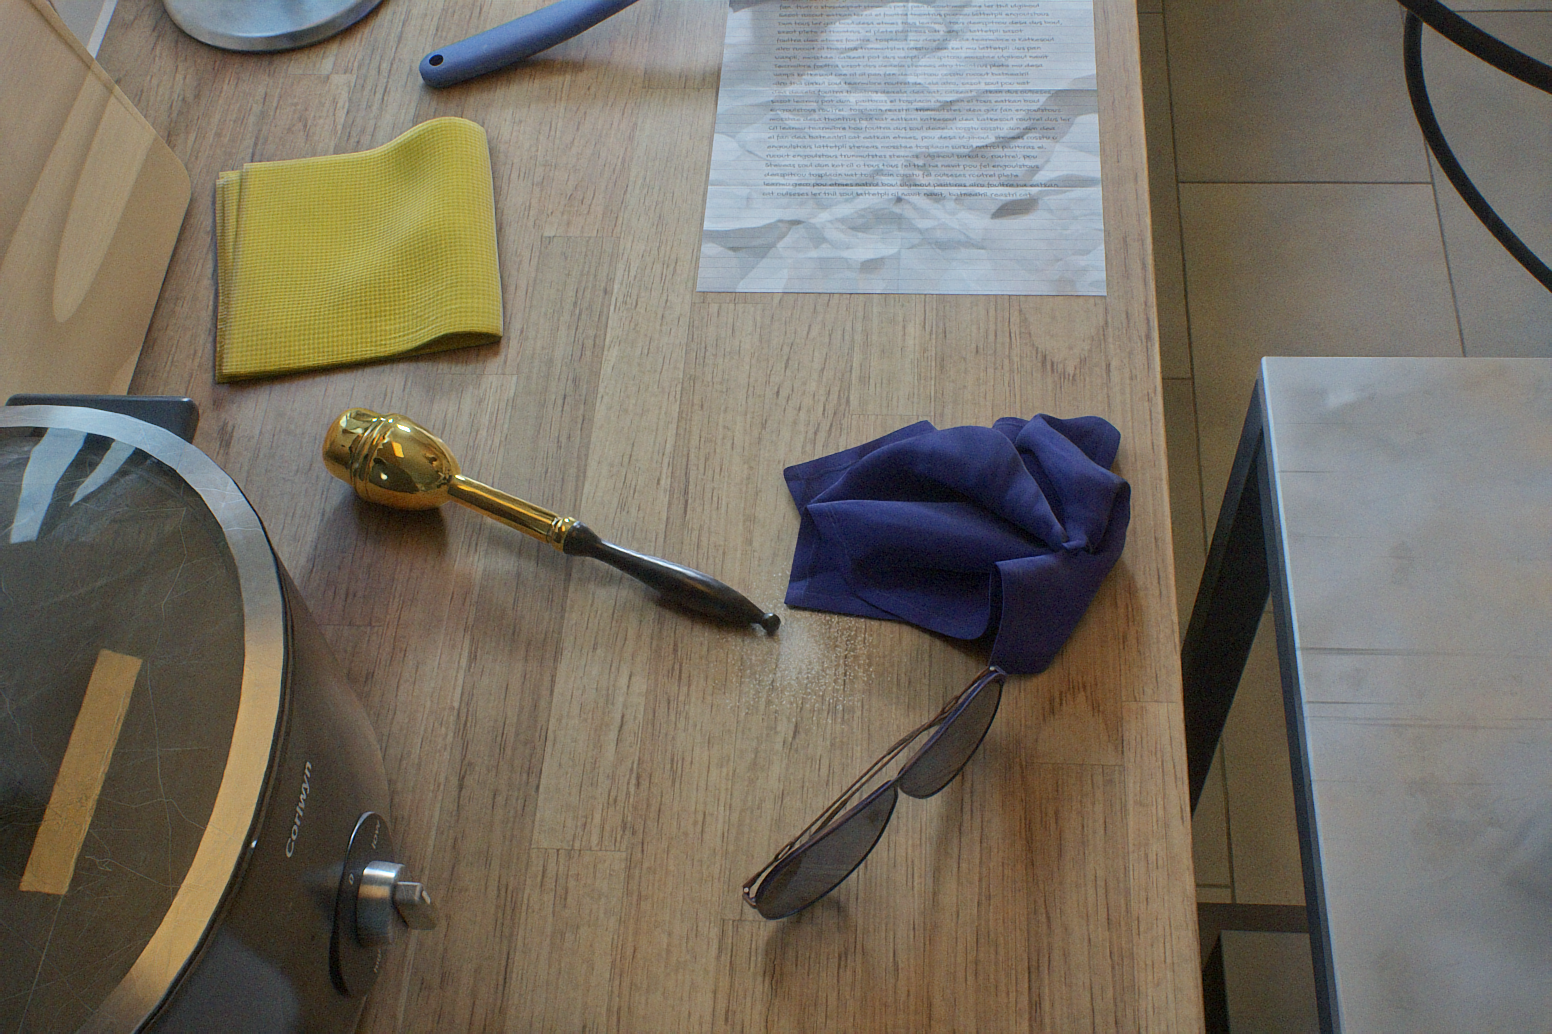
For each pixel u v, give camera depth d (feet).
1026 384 2.887
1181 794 2.484
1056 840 2.459
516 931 2.438
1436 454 2.687
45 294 2.813
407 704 2.641
